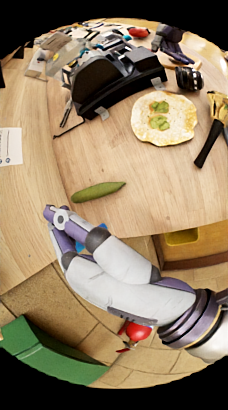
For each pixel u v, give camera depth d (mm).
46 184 321
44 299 217
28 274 202
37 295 207
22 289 178
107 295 61
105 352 235
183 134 172
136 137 225
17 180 237
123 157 252
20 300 155
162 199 236
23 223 236
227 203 167
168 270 1045
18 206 232
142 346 328
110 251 77
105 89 161
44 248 269
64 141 325
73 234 90
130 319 59
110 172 277
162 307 51
